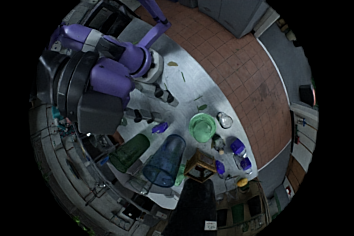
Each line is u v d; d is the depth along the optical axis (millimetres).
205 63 972
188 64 287
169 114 356
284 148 704
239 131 287
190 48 967
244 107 947
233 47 779
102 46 103
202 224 124
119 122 60
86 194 661
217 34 787
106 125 54
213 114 306
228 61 868
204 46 905
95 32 78
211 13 595
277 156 801
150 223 1085
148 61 232
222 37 780
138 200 1557
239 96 939
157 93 103
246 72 821
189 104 323
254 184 837
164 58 304
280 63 483
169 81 323
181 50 278
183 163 400
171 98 124
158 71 291
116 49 128
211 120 302
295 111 415
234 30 605
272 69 615
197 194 280
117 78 54
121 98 67
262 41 525
